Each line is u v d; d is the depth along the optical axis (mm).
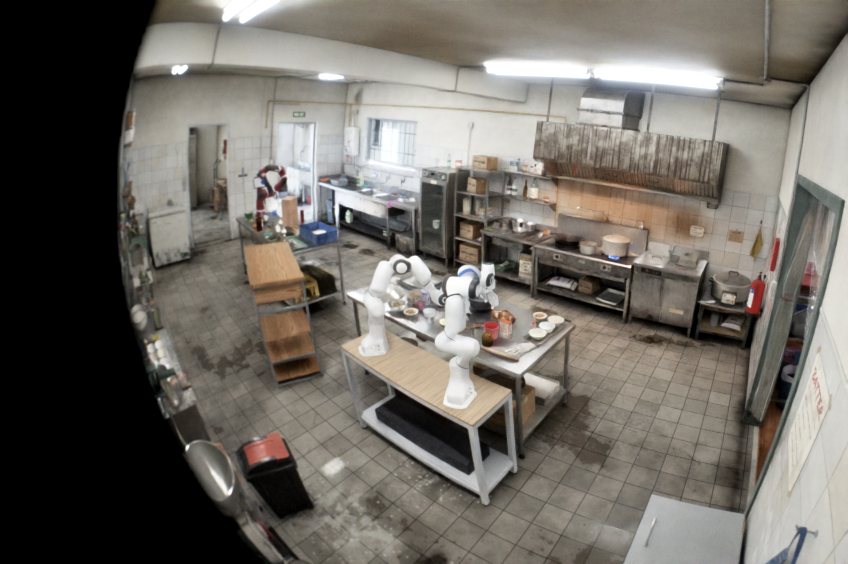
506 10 1808
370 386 2590
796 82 2824
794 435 1178
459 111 5725
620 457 2530
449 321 1821
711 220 4968
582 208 5262
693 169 4148
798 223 2769
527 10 1801
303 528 1024
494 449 2357
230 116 3919
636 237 5163
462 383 1883
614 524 1905
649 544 1245
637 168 4290
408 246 5619
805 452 978
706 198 4944
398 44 2698
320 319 3255
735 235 4914
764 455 2666
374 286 2043
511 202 5661
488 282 2298
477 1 1653
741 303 4492
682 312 4556
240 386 1785
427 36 2429
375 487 1651
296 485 1161
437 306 2771
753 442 2820
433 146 5934
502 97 4857
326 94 5960
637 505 2089
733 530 1345
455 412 1768
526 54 3062
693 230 5037
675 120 4924
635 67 3261
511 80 4965
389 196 6120
